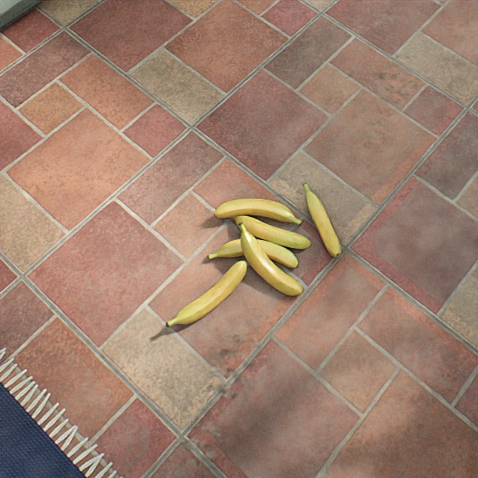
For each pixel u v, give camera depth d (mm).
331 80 1821
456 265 1544
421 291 1509
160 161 1670
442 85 1822
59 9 1931
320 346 1437
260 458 1318
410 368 1418
